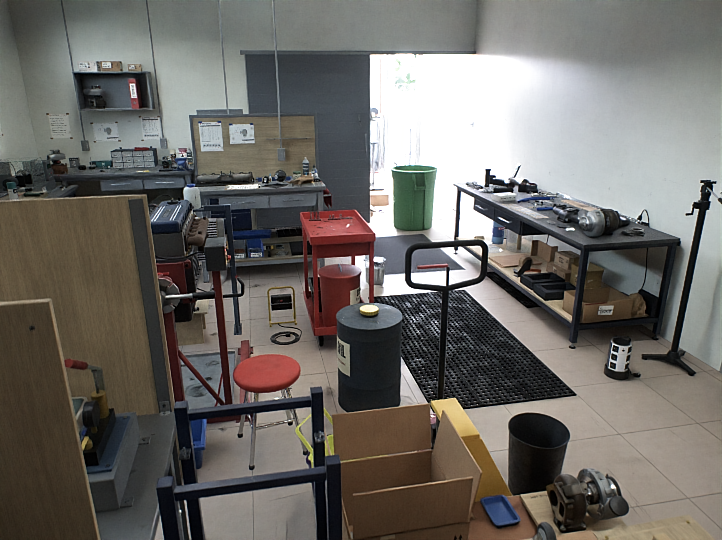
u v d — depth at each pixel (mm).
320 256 3704
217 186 5199
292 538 2288
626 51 4235
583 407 3193
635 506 2445
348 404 3139
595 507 2123
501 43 6275
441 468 2030
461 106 7578
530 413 2578
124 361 1709
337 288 3802
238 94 6658
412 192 6858
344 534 1849
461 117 7606
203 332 4207
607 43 4450
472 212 7454
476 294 4918
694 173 3666
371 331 2934
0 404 828
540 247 5275
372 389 3051
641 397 3290
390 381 3084
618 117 4380
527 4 5647
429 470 2155
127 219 1574
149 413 1781
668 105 3851
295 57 6588
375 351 2978
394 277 5369
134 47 6283
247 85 6584
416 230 7051
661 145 3943
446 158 8302
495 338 4040
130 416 1588
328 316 3911
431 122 8869
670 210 3901
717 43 3418
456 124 7807
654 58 3951
